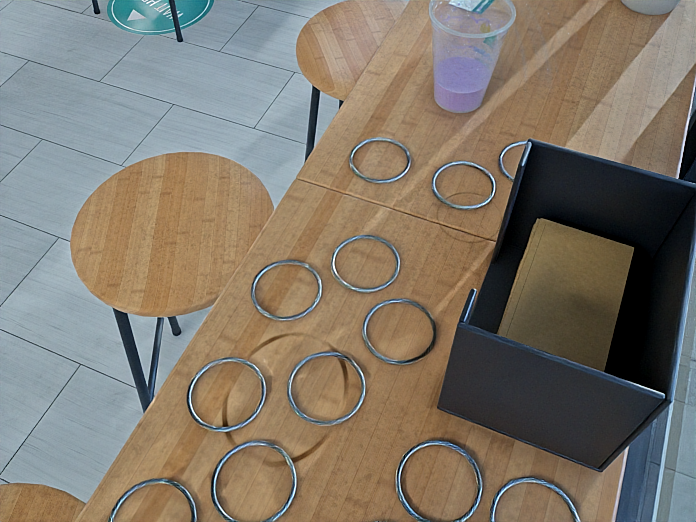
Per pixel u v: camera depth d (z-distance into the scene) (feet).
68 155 6.670
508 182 2.361
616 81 2.675
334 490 1.733
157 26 7.923
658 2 2.864
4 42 7.781
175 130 6.864
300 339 1.998
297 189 2.354
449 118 2.560
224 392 1.900
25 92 7.249
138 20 7.999
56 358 5.324
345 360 1.945
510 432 1.779
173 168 3.634
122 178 3.603
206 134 6.822
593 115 2.559
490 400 1.678
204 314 5.549
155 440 1.819
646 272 1.987
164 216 3.440
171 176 3.600
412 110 2.590
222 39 7.760
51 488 2.633
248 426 1.839
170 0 7.353
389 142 2.487
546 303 1.775
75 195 6.352
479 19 2.474
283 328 2.021
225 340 1.999
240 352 1.975
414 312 2.048
